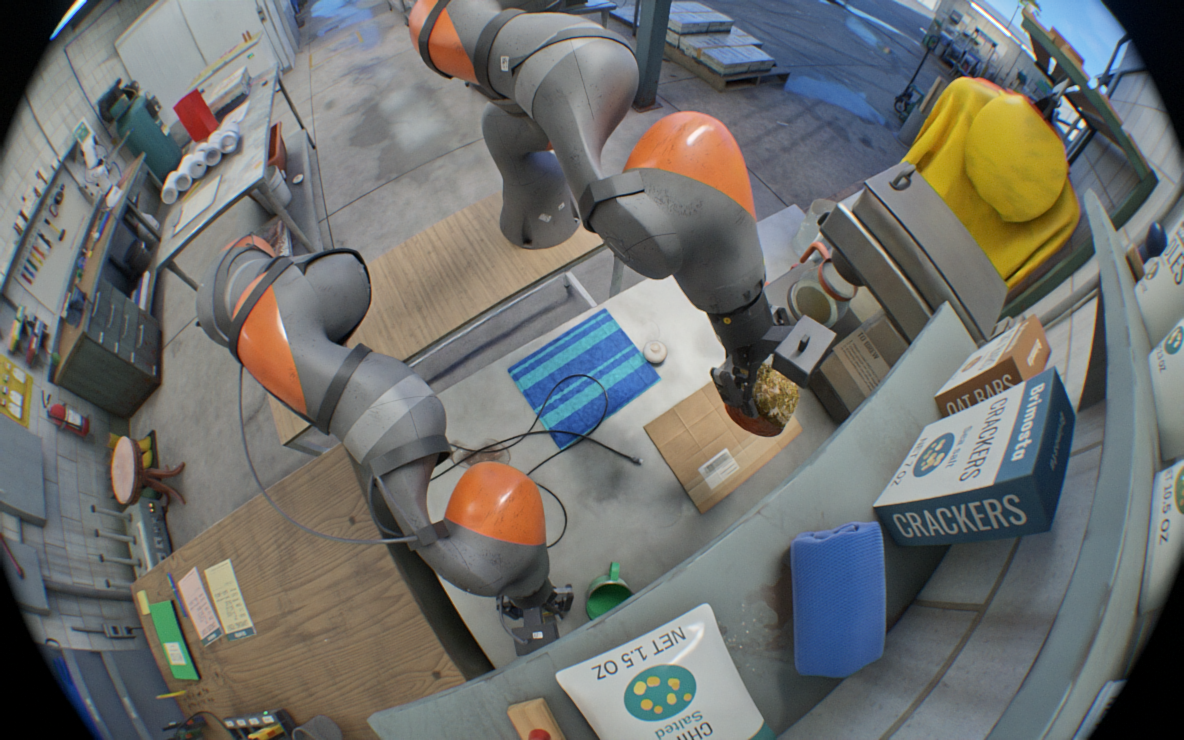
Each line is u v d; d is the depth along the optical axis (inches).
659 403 31.33
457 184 86.14
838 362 27.13
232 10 73.41
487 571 15.45
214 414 61.74
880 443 12.88
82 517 24.90
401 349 37.36
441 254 41.90
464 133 94.32
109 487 37.28
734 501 28.39
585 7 64.34
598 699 8.39
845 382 27.27
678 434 30.21
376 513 27.72
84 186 36.14
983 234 25.39
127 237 68.09
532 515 17.48
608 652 9.38
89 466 33.97
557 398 31.05
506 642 23.77
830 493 12.17
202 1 54.80
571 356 32.46
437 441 16.76
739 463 29.38
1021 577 5.79
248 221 71.85
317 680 20.23
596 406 30.92
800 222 39.84
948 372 14.21
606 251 79.05
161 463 55.05
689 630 9.55
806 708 8.89
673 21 101.77
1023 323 10.48
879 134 109.70
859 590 8.16
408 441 15.87
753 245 14.30
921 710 5.10
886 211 17.73
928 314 17.76
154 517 45.51
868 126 110.92
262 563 23.88
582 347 32.80
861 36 172.63
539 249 42.20
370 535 26.22
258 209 73.33
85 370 35.96
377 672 21.59
